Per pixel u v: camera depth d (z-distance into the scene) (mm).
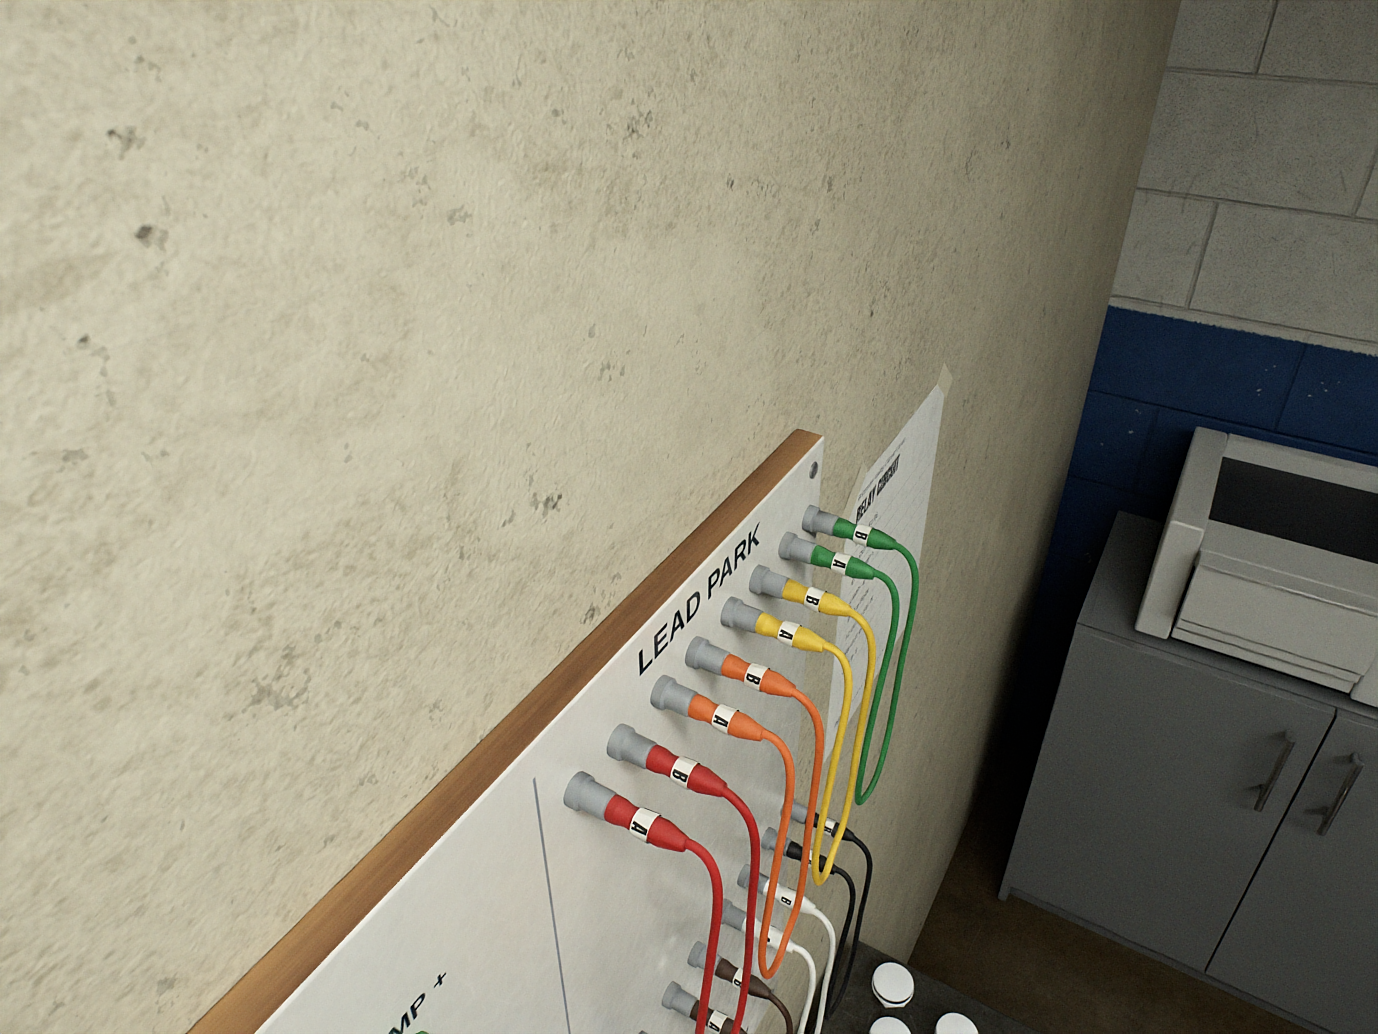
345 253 236
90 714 210
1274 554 1495
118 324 192
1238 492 1645
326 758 280
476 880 338
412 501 282
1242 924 1760
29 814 203
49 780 205
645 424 391
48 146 172
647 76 326
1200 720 1607
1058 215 1094
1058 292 1249
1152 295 1785
